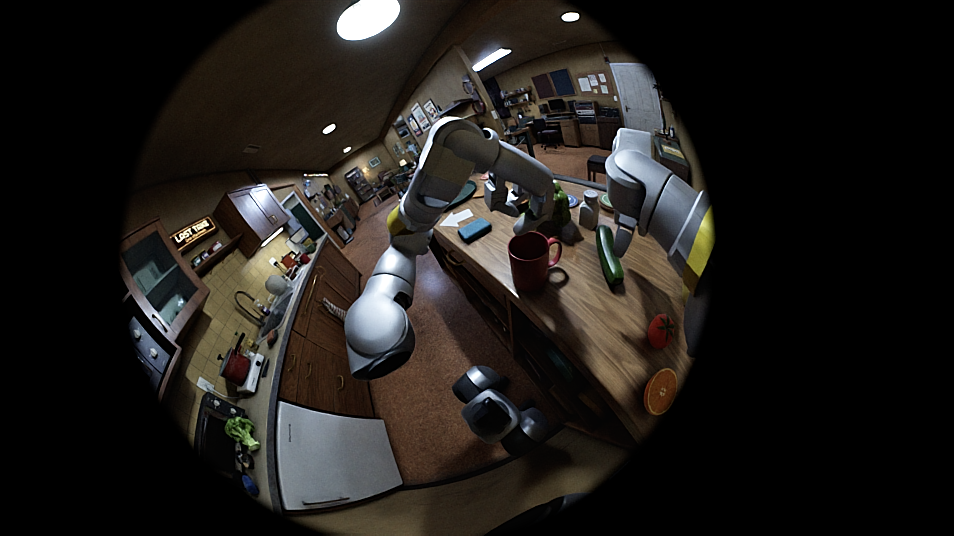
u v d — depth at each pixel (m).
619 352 0.104
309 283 1.260
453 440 0.590
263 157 1.694
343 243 4.336
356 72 1.228
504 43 1.094
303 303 1.049
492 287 0.483
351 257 3.456
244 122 0.754
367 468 0.378
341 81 1.271
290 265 1.485
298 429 0.349
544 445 0.281
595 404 0.178
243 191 1.095
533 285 0.273
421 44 1.035
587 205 0.262
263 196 1.444
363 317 0.159
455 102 1.643
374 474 0.359
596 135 1.746
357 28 0.271
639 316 0.105
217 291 0.695
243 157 1.232
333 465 0.291
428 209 0.204
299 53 0.469
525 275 0.265
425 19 0.548
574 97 1.701
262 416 0.282
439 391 0.906
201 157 0.538
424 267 2.023
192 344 0.302
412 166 5.758
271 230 1.382
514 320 0.487
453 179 0.163
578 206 0.355
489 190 0.194
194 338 0.337
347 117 2.626
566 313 0.215
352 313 0.166
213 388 0.275
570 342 0.178
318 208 3.930
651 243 0.135
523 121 3.432
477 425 0.196
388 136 5.860
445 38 0.869
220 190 0.985
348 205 5.698
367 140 6.352
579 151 2.209
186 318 0.263
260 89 0.557
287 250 1.935
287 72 0.599
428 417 0.777
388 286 0.198
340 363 0.987
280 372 0.511
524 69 2.150
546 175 0.137
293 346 0.728
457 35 0.750
